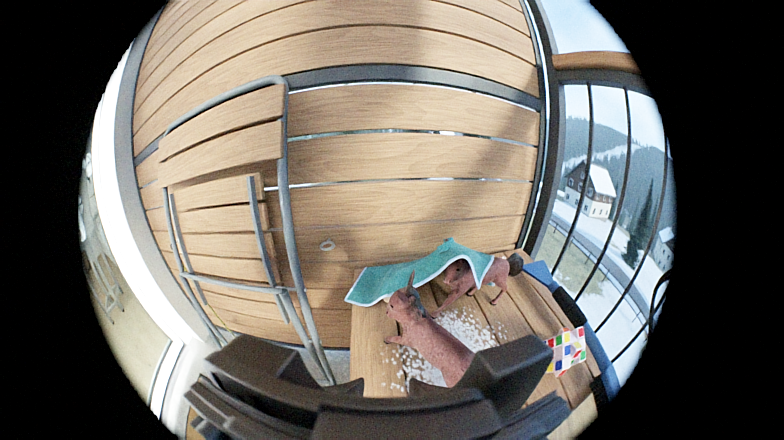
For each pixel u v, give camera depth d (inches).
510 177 14.19
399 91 11.10
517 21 7.04
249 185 10.14
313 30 8.55
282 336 22.98
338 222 15.04
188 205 10.59
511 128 12.27
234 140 9.37
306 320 12.73
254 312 13.47
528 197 15.18
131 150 7.73
